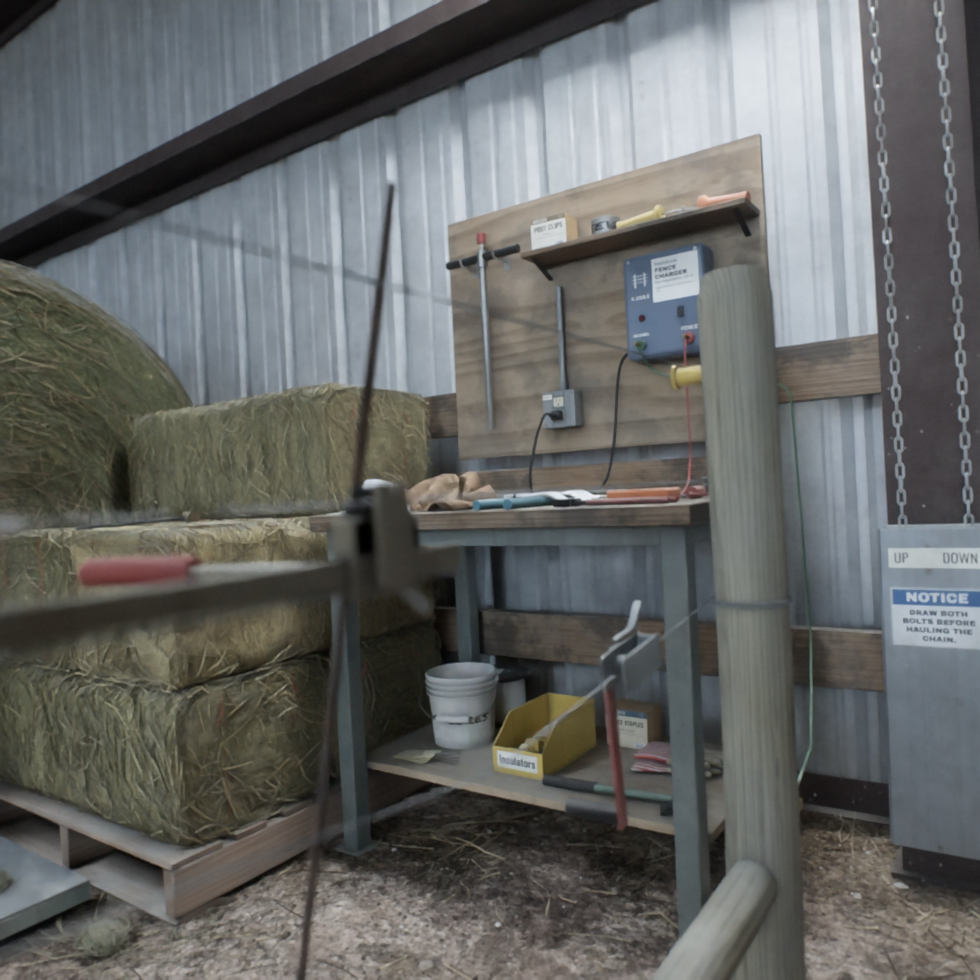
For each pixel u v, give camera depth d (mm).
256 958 1519
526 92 2540
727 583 1243
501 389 2360
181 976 1470
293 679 1957
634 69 2314
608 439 2163
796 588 2104
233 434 2271
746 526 1222
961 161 1594
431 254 2780
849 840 1877
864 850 1823
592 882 1749
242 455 2248
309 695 1999
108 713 1835
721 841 1912
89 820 1898
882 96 1673
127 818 1801
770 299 1242
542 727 2062
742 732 1234
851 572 2028
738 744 1240
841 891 1650
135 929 1643
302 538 1990
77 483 2521
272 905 1718
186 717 1705
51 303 2491
